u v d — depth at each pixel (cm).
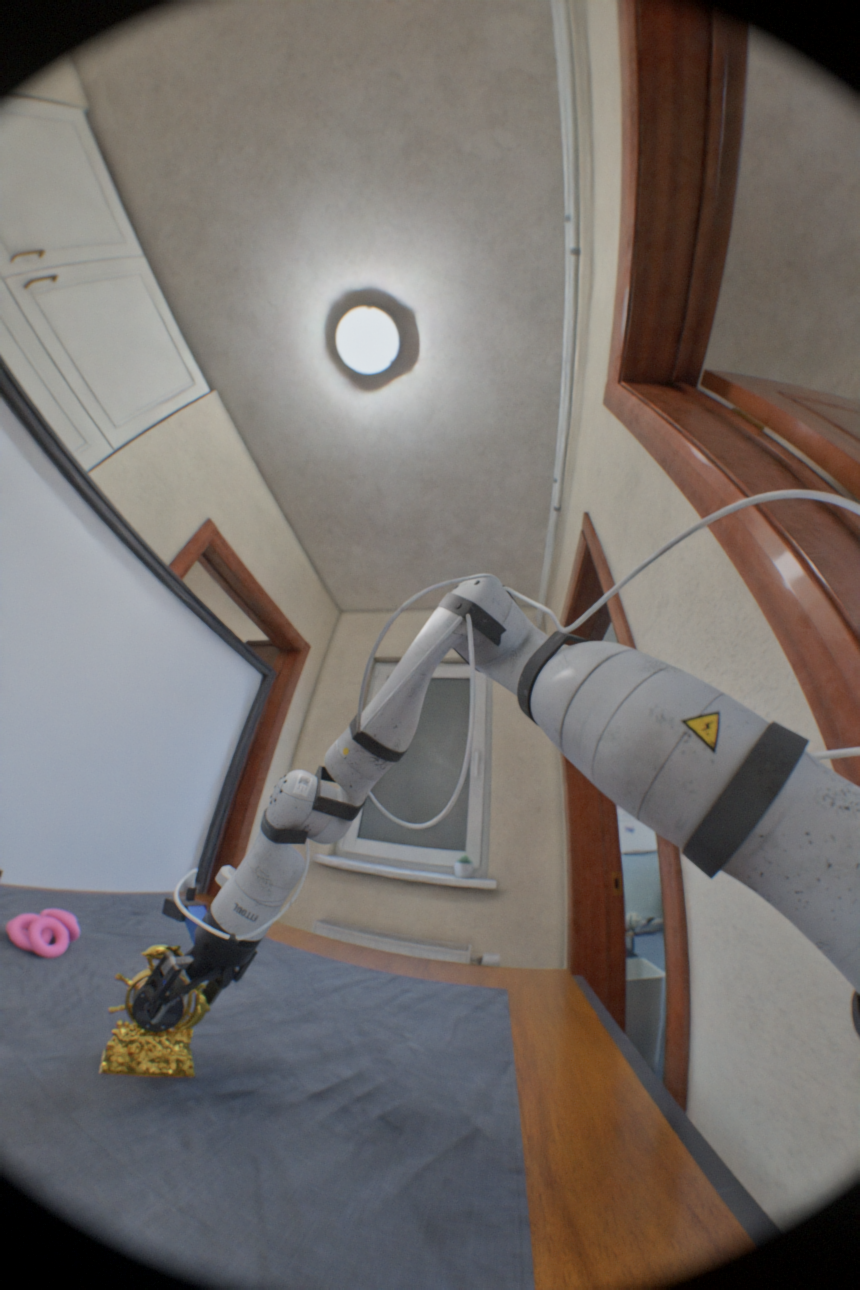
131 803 71.1
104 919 43.3
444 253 70.1
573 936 92.2
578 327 79.9
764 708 28.8
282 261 70.8
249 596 143.2
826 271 41.1
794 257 43.1
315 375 105.4
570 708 18.3
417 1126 17.4
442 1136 16.1
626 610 72.5
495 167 47.6
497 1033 37.4
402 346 96.2
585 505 101.5
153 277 65.5
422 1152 13.9
